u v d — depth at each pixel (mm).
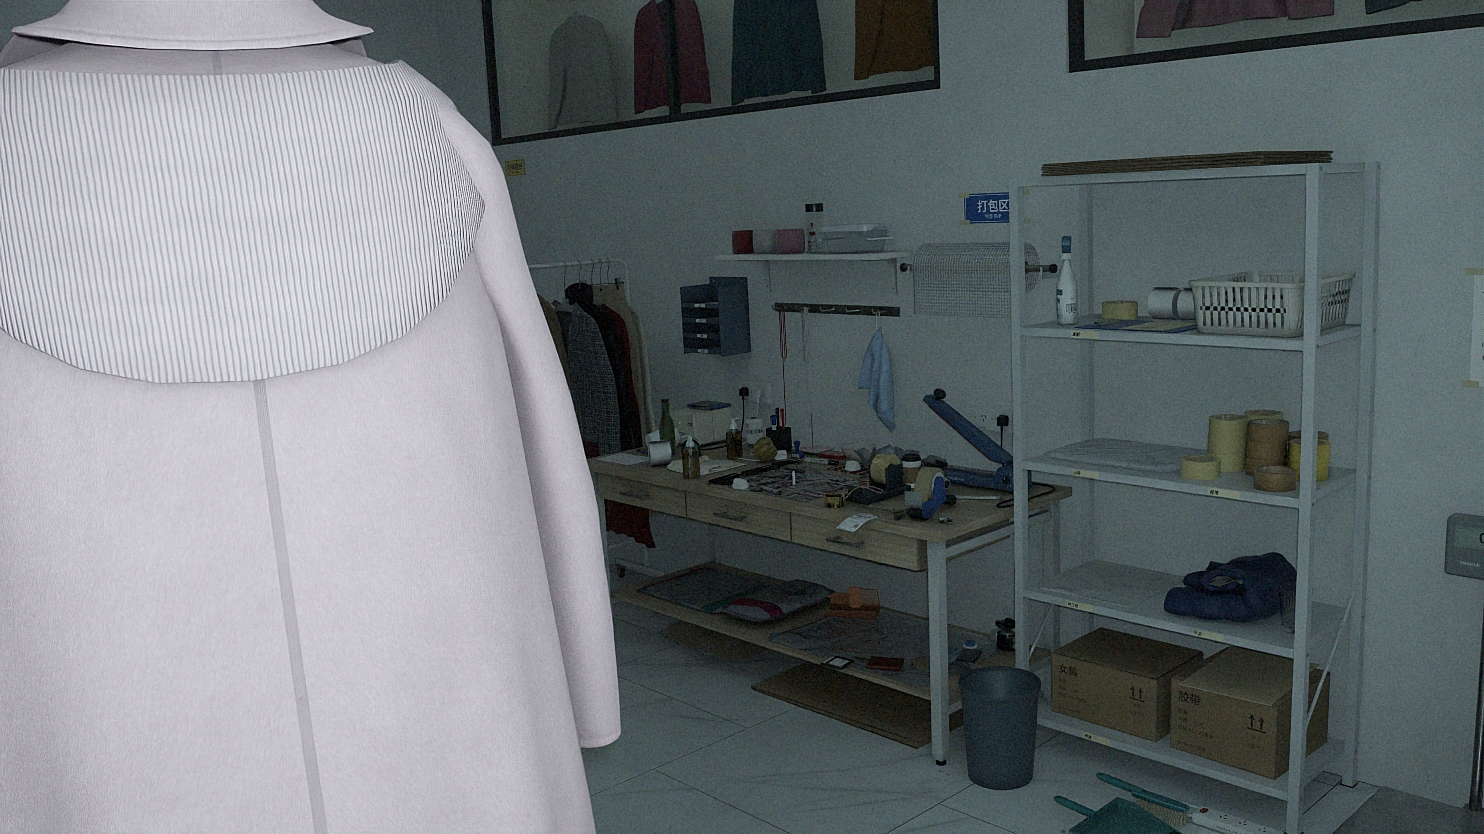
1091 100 3806
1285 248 3434
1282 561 3478
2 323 819
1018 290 3615
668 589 4975
